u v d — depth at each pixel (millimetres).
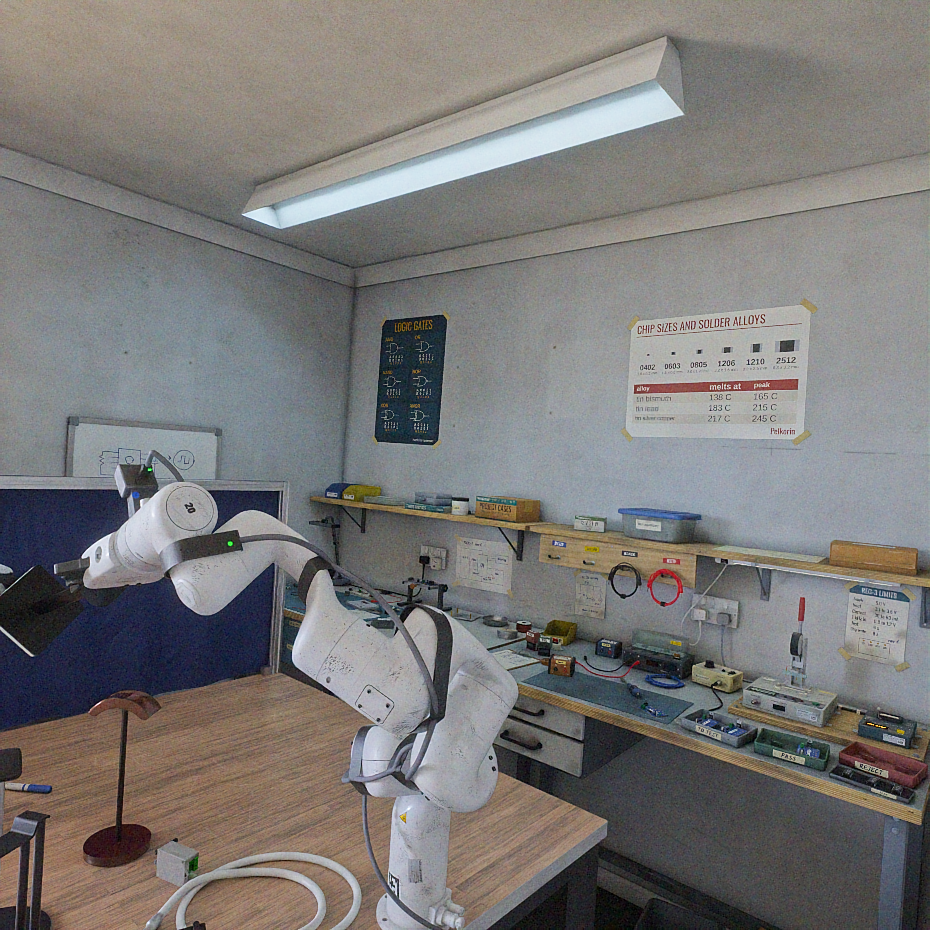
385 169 2040
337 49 1518
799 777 1477
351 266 3281
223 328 2855
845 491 1982
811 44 1396
